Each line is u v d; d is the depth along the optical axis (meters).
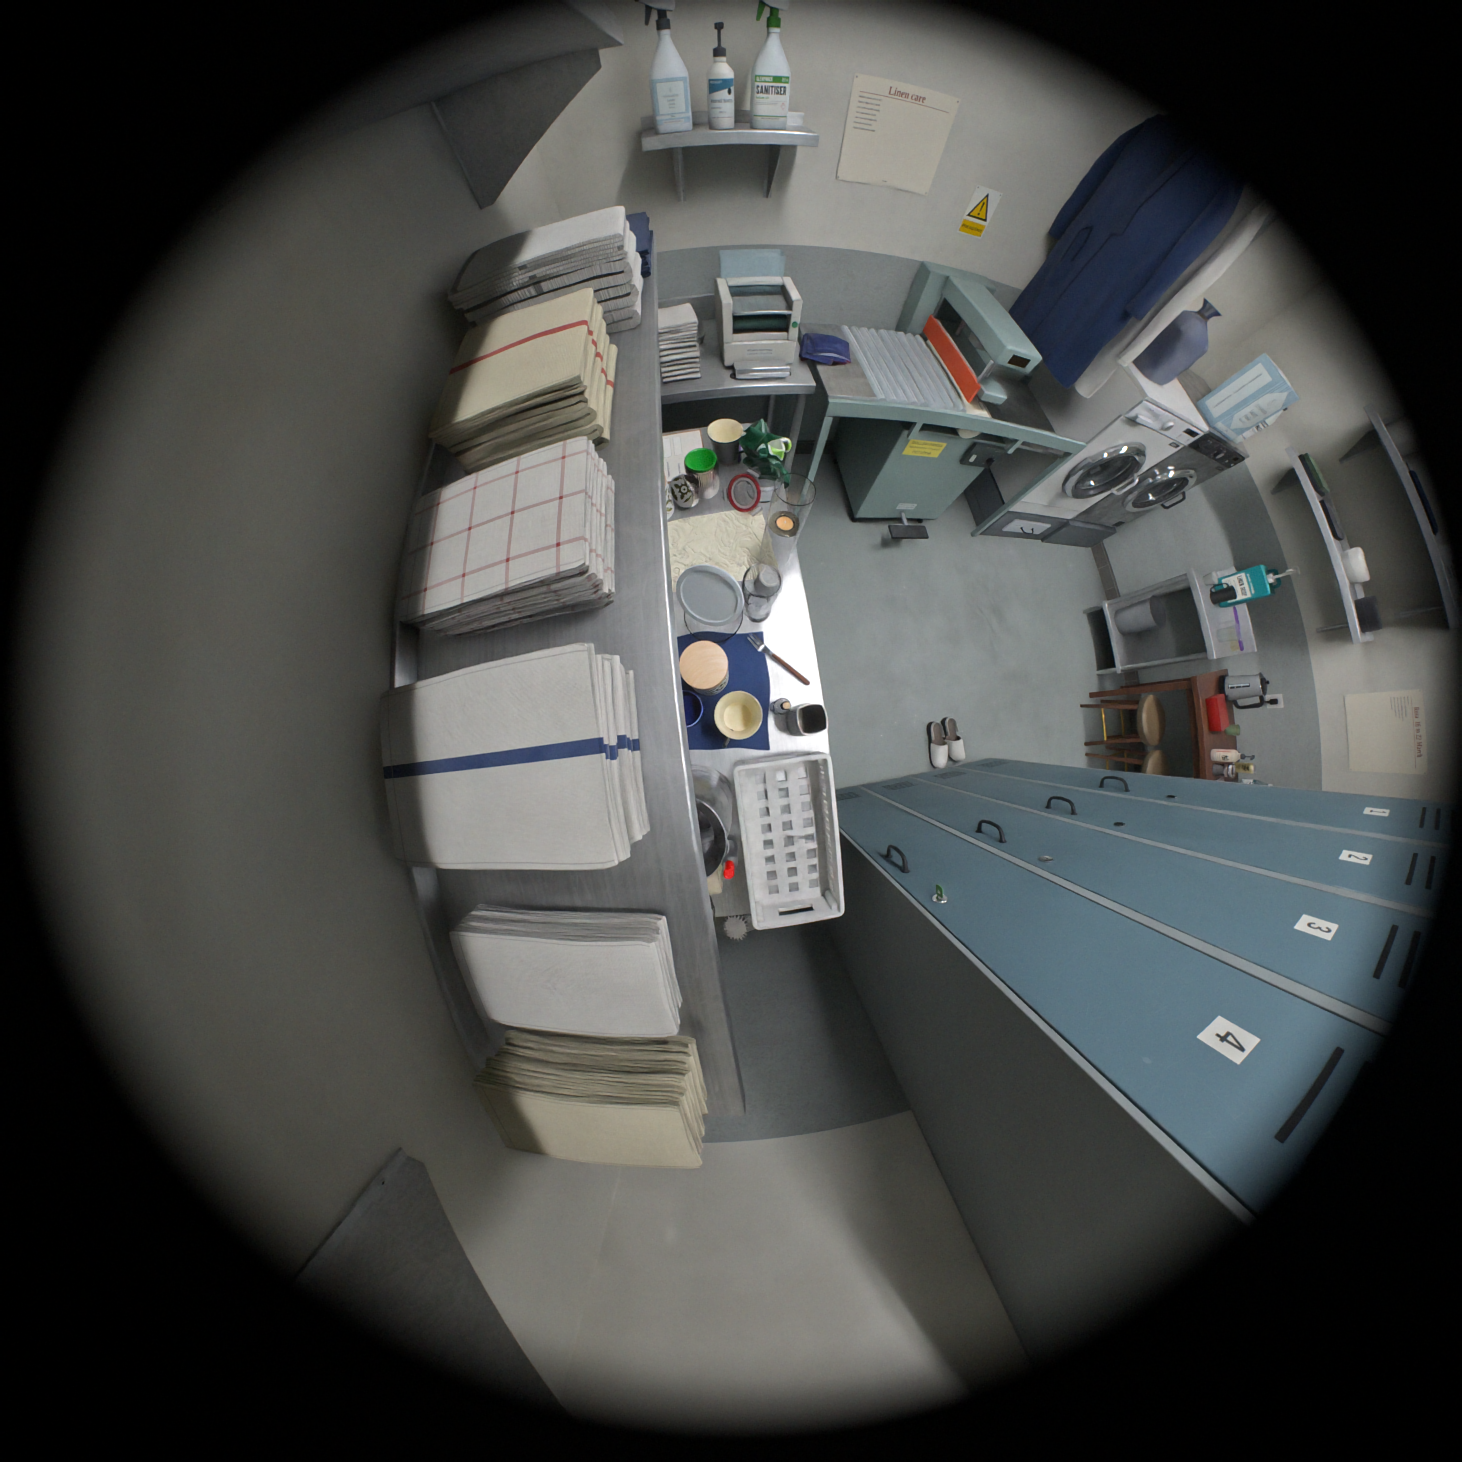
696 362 0.786
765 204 0.487
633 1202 0.279
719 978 0.257
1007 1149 0.173
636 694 0.276
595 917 0.248
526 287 0.225
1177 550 1.101
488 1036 0.243
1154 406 0.566
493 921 0.232
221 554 0.091
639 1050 0.227
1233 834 0.278
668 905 0.261
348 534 0.194
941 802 1.013
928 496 1.406
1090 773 0.856
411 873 0.232
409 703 0.194
